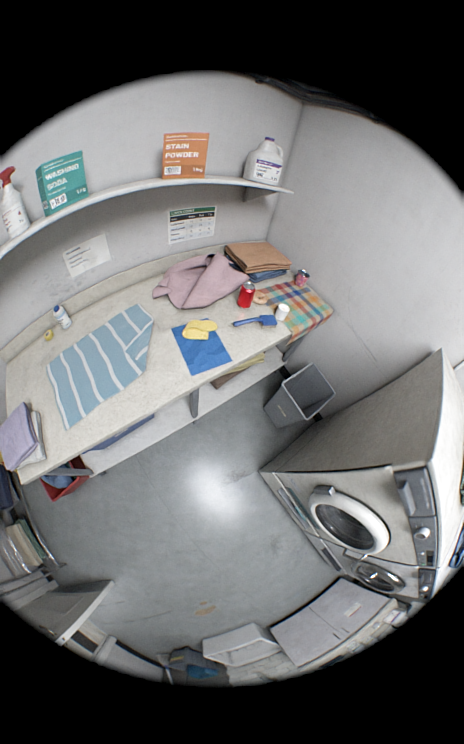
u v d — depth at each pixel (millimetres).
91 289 729
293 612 650
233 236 957
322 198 562
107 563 845
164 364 692
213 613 694
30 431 438
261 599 794
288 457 1161
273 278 1012
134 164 324
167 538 1068
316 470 667
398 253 427
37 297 544
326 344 1162
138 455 1337
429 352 494
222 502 1250
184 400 1344
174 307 820
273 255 915
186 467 1345
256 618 647
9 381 561
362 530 489
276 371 1730
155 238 727
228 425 1522
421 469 201
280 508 1249
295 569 960
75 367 641
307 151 356
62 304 669
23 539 491
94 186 325
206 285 769
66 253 500
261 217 892
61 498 1035
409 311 530
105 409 594
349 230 582
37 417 507
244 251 908
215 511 1213
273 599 786
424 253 294
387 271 539
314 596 746
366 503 404
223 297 879
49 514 920
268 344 781
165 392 647
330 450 745
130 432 1201
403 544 215
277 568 977
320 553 979
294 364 1566
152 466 1316
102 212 454
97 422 570
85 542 898
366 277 669
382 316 696
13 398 533
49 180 133
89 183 299
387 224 378
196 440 1445
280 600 771
